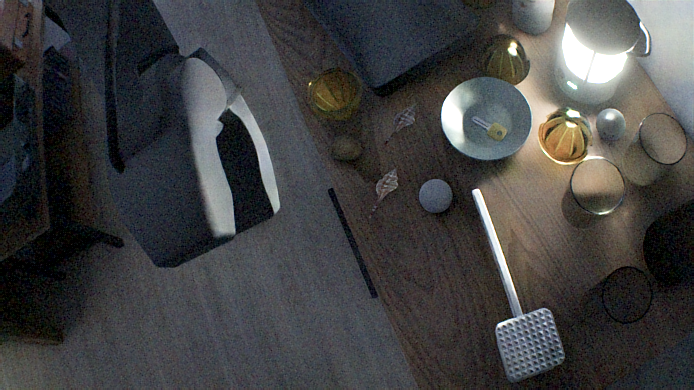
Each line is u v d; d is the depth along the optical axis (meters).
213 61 0.320
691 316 0.491
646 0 0.530
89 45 0.274
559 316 0.544
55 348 1.762
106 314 1.737
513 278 0.574
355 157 0.657
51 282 1.864
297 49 0.760
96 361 1.689
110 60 0.266
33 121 1.487
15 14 1.625
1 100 1.447
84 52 0.278
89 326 1.744
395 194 0.647
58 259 1.698
